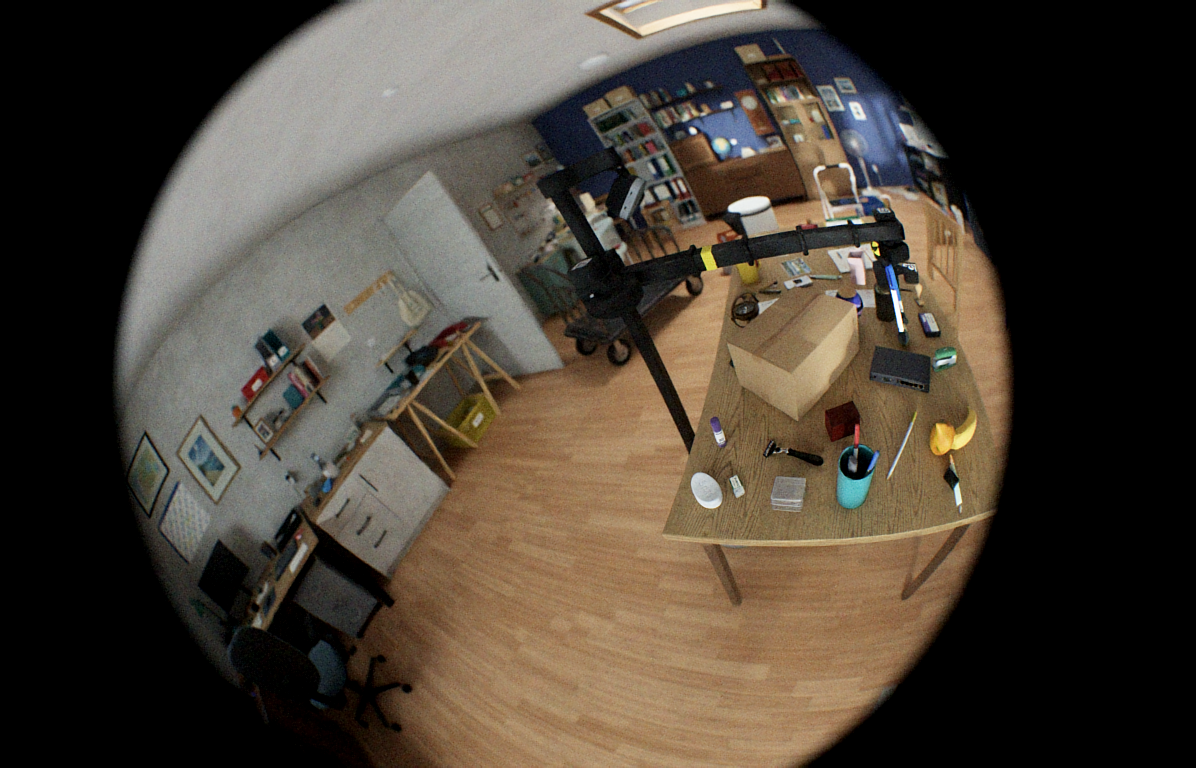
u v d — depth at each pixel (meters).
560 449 2.344
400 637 1.625
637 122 3.885
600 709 0.917
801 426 0.679
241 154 0.748
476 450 2.885
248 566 1.589
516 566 1.747
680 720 0.742
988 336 0.718
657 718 0.790
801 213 3.154
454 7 0.740
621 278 0.798
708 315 2.618
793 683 0.632
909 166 1.953
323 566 1.655
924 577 0.435
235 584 1.299
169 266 0.774
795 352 0.655
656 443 1.940
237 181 0.911
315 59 0.556
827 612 0.771
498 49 1.485
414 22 0.726
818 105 2.298
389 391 2.728
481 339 3.411
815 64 1.809
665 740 0.688
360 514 2.029
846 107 2.055
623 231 5.367
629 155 4.171
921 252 1.531
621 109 3.813
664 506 1.596
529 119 4.271
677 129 3.733
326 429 2.379
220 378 1.665
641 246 4.849
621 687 0.973
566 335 2.967
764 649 0.820
